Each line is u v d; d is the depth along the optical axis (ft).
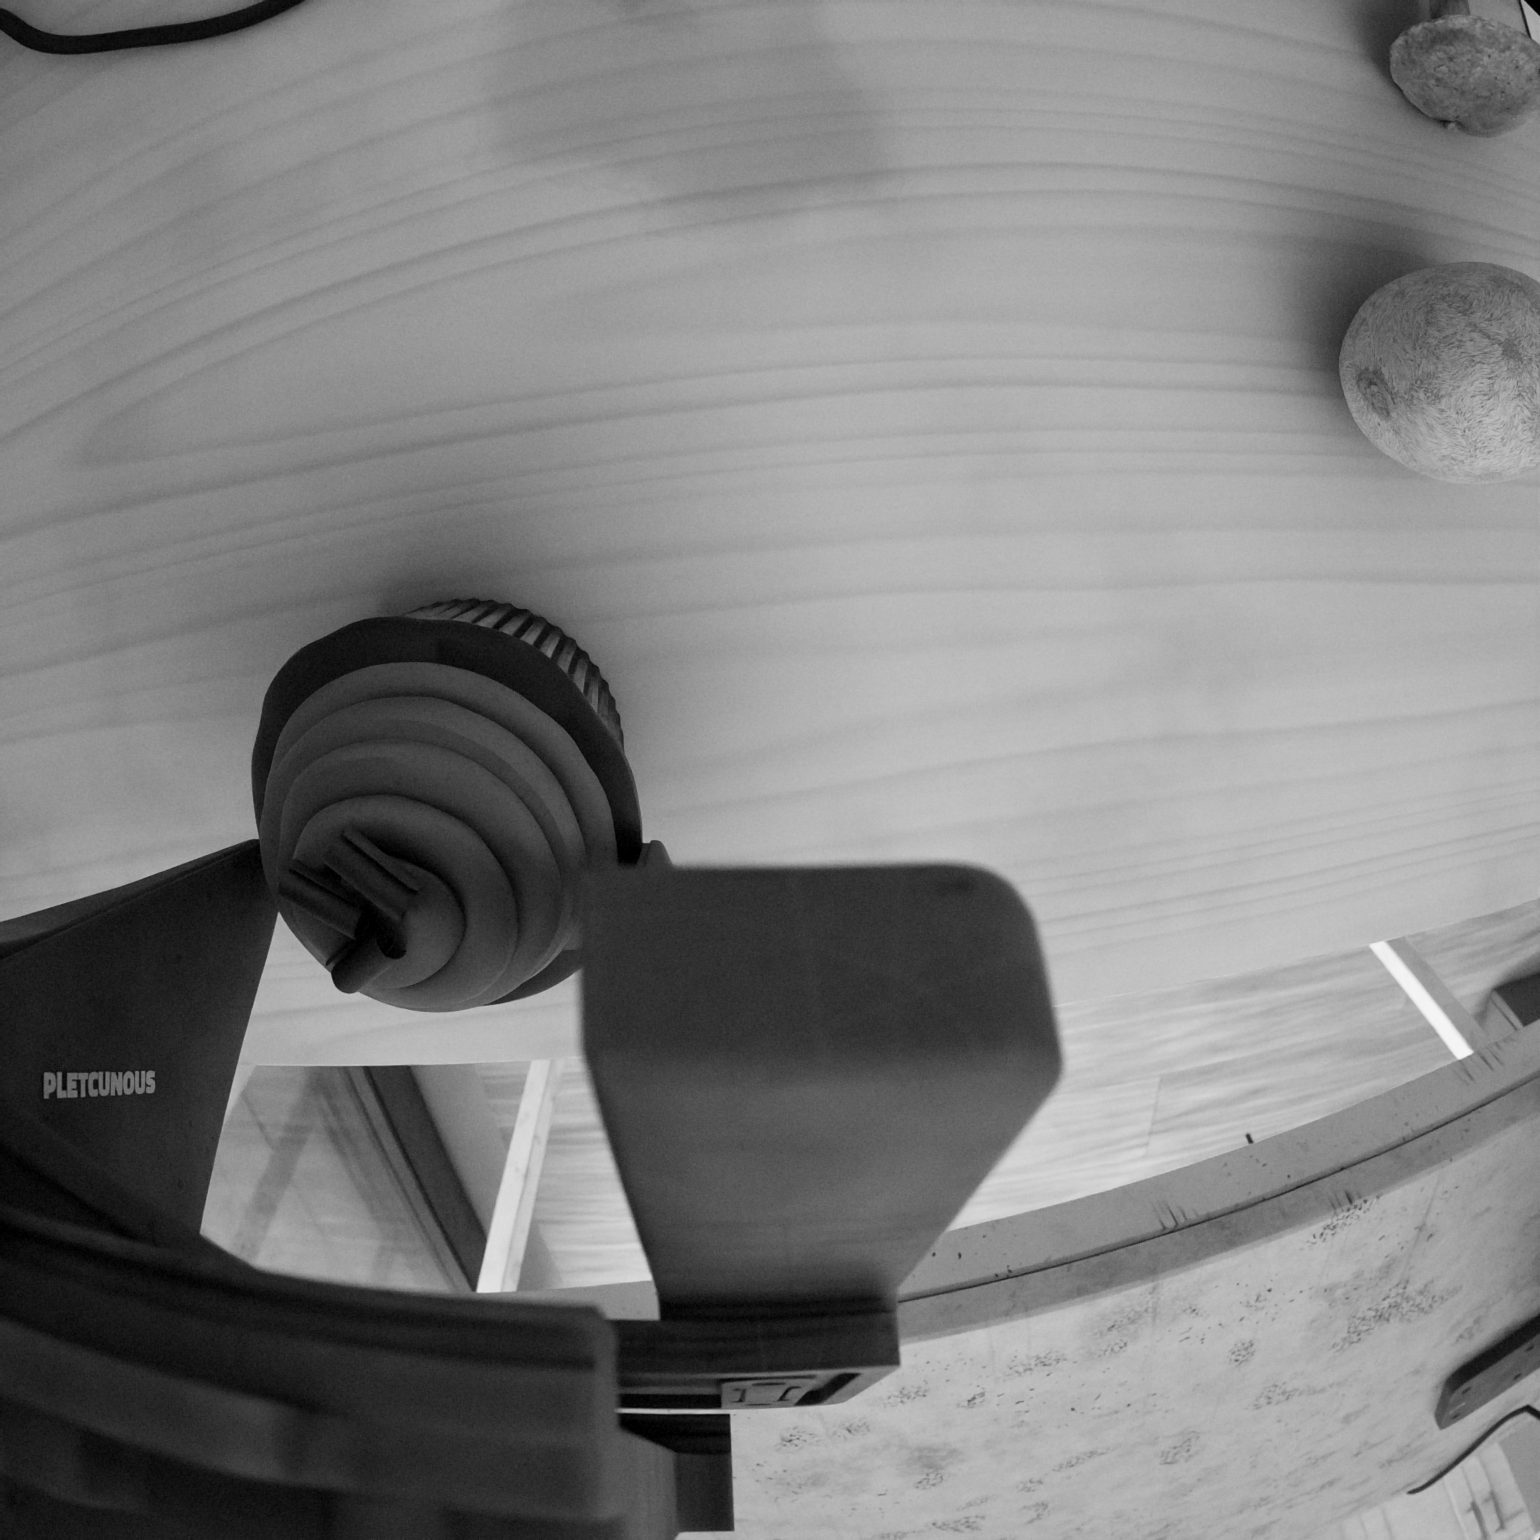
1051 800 0.601
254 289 0.465
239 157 0.428
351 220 0.452
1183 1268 0.762
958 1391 0.830
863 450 0.515
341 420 0.501
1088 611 0.551
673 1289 0.230
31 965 0.283
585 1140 4.472
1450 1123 0.769
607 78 0.424
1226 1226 0.784
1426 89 0.361
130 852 0.616
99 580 0.533
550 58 0.417
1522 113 0.329
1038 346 0.489
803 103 0.432
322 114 0.422
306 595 0.544
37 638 0.547
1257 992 4.168
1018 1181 4.633
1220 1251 0.761
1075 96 0.424
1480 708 0.574
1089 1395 0.852
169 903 0.390
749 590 0.547
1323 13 0.377
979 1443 0.889
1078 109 0.427
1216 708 0.576
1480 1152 0.728
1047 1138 4.505
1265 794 0.601
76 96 0.389
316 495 0.519
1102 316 0.480
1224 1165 0.856
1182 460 0.513
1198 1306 0.788
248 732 0.579
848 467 0.519
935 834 0.610
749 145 0.443
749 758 0.589
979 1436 0.880
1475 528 0.519
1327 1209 0.751
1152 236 0.458
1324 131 0.417
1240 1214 0.790
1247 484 0.517
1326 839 0.616
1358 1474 1.124
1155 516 0.527
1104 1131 4.502
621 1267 4.897
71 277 0.447
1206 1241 0.778
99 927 0.332
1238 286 0.467
